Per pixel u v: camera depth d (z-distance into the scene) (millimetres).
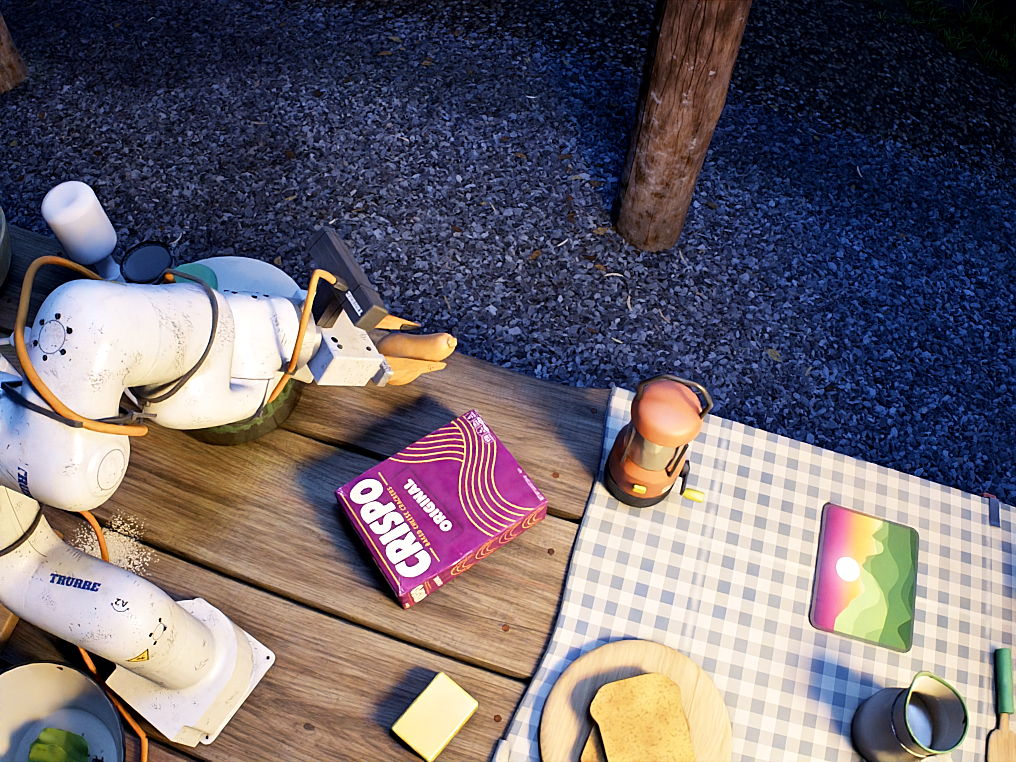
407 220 2218
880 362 2019
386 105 2522
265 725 800
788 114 2597
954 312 2140
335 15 2809
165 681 698
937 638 874
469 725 812
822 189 2390
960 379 2004
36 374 449
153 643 613
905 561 925
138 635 593
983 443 1898
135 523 917
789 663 856
